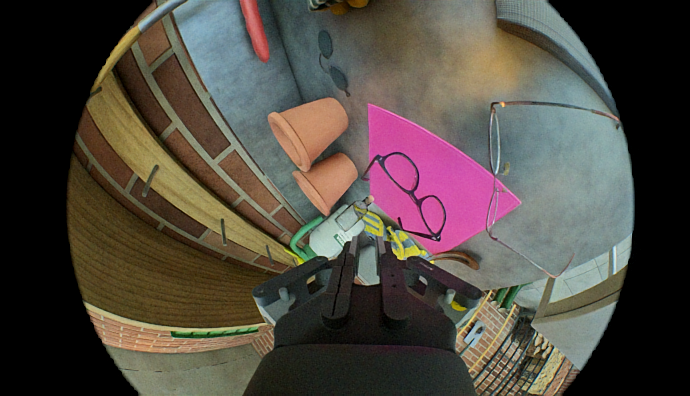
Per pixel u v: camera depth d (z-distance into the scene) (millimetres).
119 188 88
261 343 1295
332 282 80
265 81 222
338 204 697
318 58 173
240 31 118
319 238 538
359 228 581
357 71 152
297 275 93
